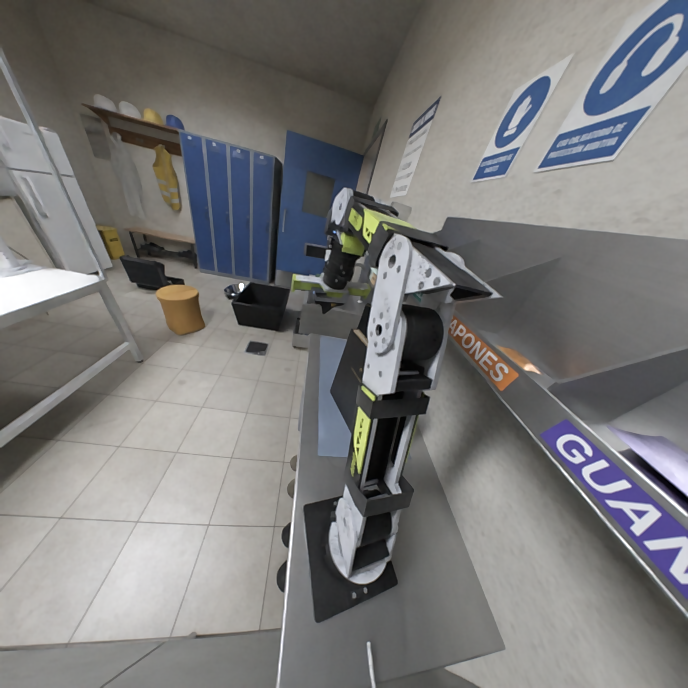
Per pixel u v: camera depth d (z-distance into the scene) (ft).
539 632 0.728
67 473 2.788
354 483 0.715
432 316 0.571
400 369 0.747
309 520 1.033
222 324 6.975
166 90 6.821
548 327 0.914
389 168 4.005
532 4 1.175
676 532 0.281
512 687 0.765
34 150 5.070
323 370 2.131
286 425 4.535
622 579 0.569
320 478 1.270
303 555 0.942
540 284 0.975
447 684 0.927
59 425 3.245
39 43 5.695
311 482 1.236
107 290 3.614
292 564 0.906
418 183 2.577
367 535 0.710
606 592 0.594
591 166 0.814
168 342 5.606
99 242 7.374
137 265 6.737
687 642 0.447
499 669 0.824
